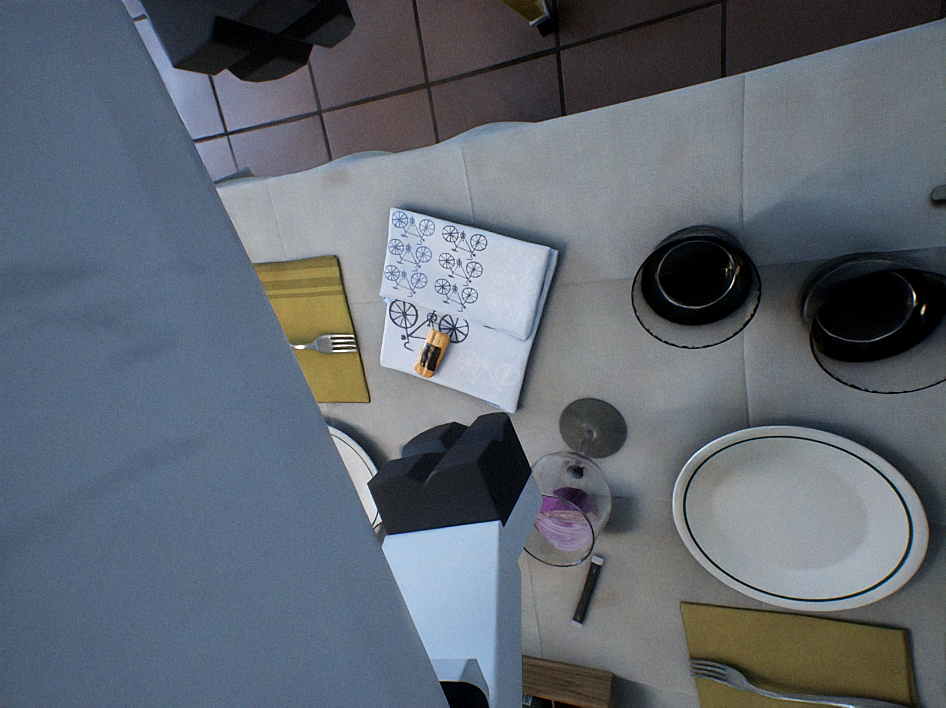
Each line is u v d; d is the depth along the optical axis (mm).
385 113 1391
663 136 518
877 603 582
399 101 1369
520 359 625
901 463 534
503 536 72
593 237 567
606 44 1176
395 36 1326
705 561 614
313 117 1465
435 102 1338
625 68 1176
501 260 593
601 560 676
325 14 71
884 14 1023
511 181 579
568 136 547
